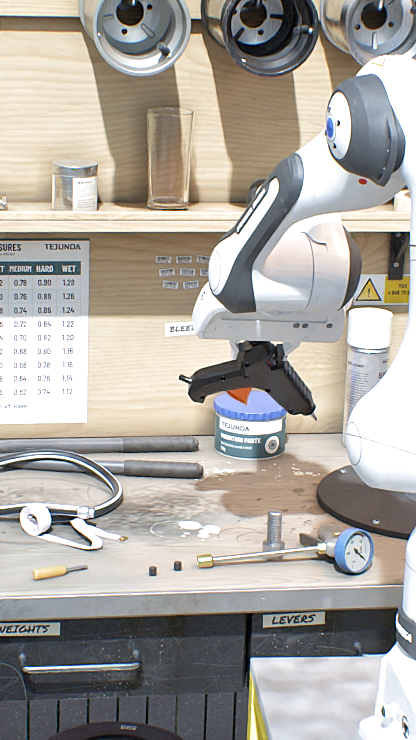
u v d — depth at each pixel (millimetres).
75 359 3000
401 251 2993
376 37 2834
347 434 1925
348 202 2163
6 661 2519
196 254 2982
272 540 2578
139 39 2784
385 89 1945
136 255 2968
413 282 1928
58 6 2819
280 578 2524
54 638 2521
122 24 2774
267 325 2524
